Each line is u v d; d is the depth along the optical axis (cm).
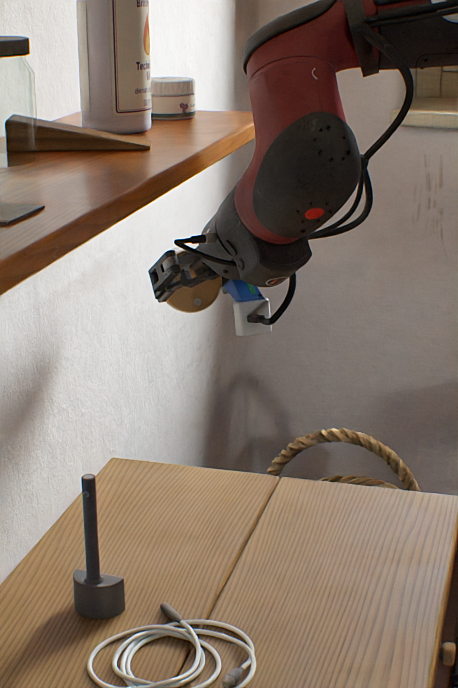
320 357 221.4
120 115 110.2
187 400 184.2
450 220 206.2
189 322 181.7
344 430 173.5
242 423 223.2
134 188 85.7
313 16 105.4
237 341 213.8
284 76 103.9
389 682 102.6
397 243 210.2
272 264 109.9
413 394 218.8
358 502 136.8
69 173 91.5
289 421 227.5
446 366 215.3
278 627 111.2
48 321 127.3
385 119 203.5
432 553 124.9
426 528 130.4
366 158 105.6
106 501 137.3
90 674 103.3
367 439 172.8
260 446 231.0
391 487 195.5
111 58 108.3
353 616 113.0
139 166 94.4
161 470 145.6
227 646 108.2
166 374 172.0
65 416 134.4
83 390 139.3
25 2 114.8
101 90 109.5
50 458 131.0
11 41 89.0
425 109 202.0
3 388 117.4
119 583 112.5
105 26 107.4
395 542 127.3
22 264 67.3
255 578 120.1
